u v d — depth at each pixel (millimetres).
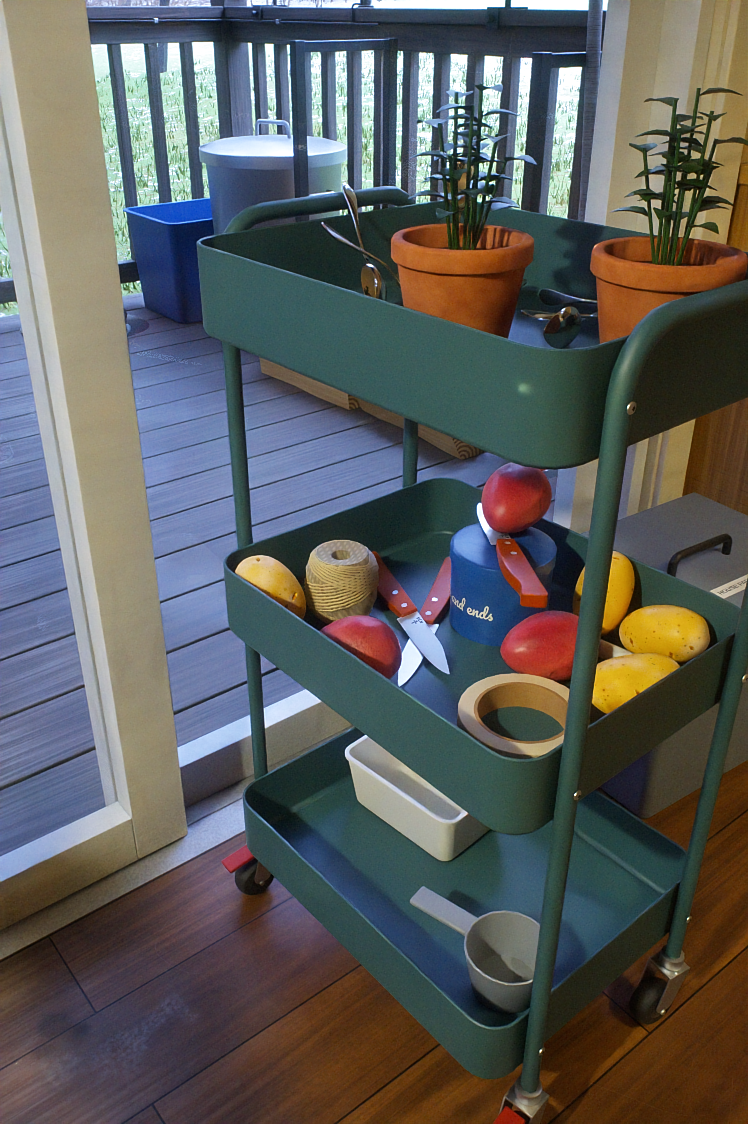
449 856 1086
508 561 880
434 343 610
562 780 709
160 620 1099
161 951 1122
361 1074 994
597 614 636
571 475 1571
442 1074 995
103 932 1145
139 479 1011
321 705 1398
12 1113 959
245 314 762
